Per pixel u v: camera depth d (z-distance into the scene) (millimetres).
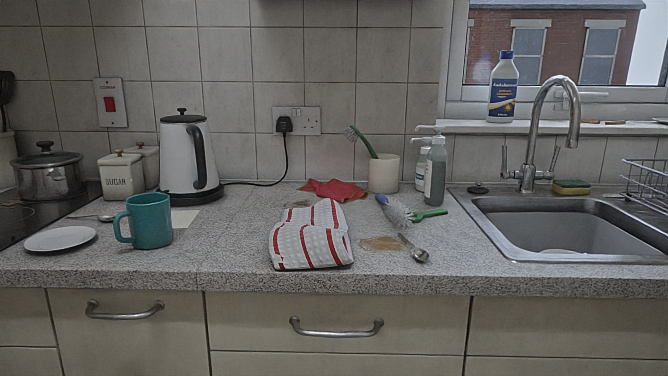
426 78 1209
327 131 1259
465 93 1359
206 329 804
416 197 1153
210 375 832
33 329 806
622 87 1343
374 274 730
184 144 1046
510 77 1239
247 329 795
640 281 721
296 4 1162
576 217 1128
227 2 1164
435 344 794
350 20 1170
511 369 806
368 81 1215
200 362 819
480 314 774
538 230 1135
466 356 803
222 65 1212
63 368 838
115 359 821
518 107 1356
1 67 1229
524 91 1353
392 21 1168
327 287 739
